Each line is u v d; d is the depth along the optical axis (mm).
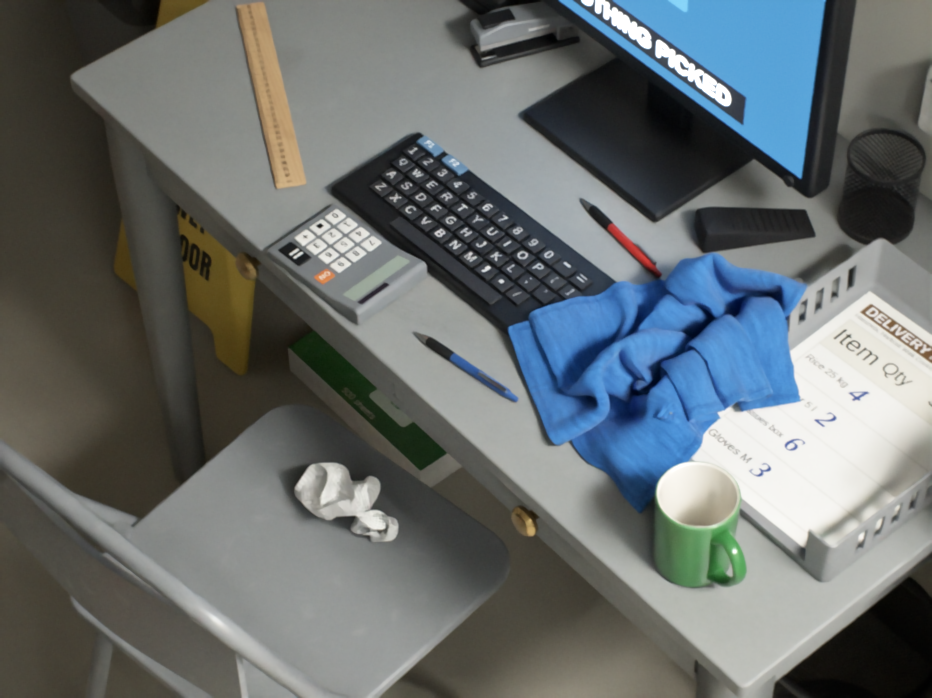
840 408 2336
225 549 2587
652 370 2330
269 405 3320
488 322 2424
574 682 3006
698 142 2583
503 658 3031
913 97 2479
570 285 2434
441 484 3222
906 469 2283
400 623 2519
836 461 2291
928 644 2996
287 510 2622
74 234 3549
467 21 2740
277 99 2649
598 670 3018
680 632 2166
